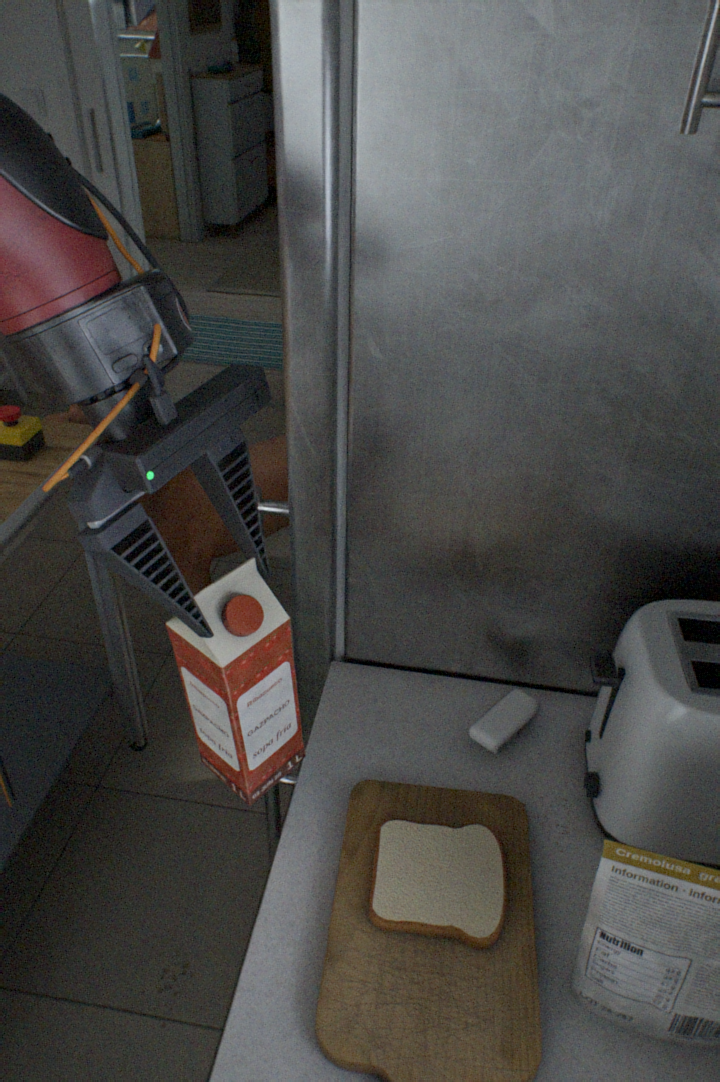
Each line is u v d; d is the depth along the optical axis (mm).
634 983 589
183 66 5026
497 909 660
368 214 648
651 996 590
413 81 589
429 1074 573
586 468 745
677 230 617
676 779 667
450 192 628
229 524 625
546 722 868
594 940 588
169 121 5176
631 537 779
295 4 575
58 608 2372
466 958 640
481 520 797
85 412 531
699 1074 595
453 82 586
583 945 602
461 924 649
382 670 927
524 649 884
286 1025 613
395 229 651
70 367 493
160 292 502
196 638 621
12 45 2786
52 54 2780
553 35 560
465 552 822
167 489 1881
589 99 578
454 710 879
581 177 607
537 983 627
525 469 756
